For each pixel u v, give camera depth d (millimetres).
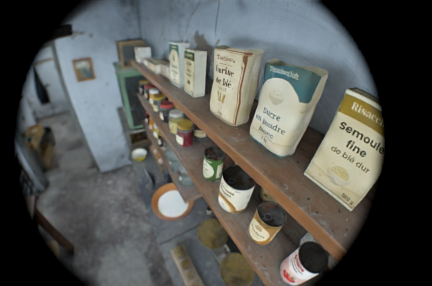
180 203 1147
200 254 916
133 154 1549
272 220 365
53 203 1964
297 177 273
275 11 421
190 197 845
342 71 326
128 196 2180
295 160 310
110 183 2343
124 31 1688
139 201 2125
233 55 331
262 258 384
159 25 1221
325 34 330
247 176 466
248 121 437
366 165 184
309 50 379
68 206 1961
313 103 252
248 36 536
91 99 1891
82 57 1612
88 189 2222
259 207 394
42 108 3896
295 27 389
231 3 550
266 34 474
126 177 2457
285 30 417
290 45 419
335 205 224
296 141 298
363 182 191
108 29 1599
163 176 1412
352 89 187
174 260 882
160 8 1121
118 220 1884
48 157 2558
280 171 285
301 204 228
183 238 992
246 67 327
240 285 697
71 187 2221
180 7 871
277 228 354
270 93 283
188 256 886
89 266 1418
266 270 359
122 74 1332
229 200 462
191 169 640
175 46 590
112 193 2202
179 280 796
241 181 450
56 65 1635
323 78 229
